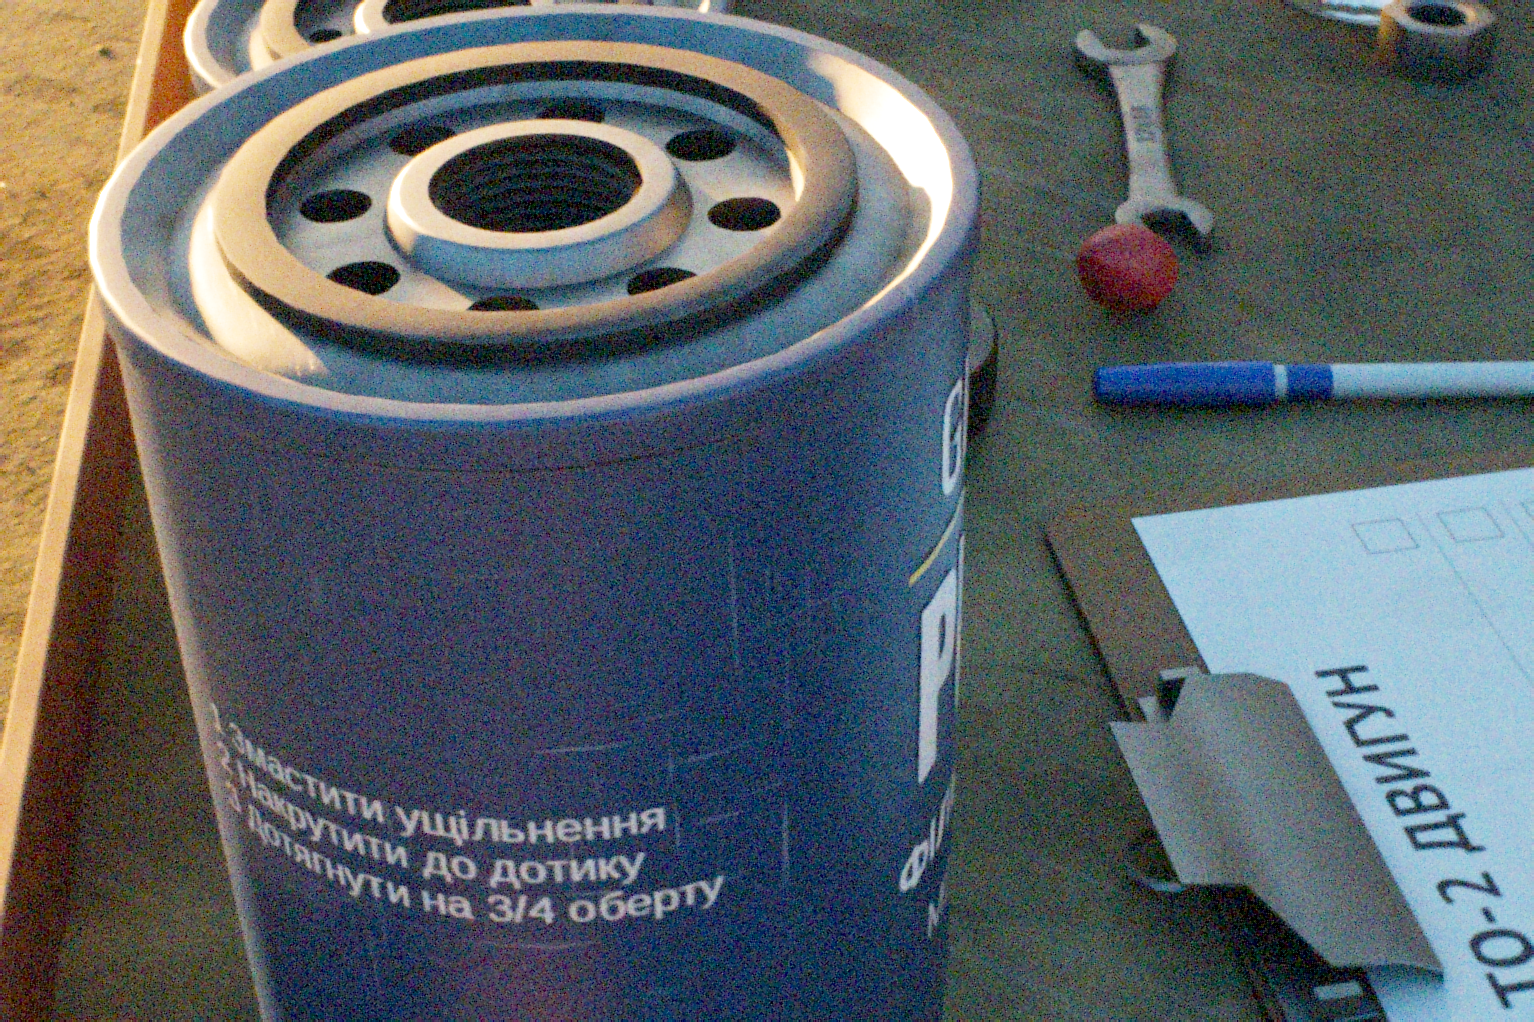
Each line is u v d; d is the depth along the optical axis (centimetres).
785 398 26.4
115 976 43.2
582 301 28.3
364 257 29.3
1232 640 49.4
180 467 28.3
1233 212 64.7
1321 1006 40.5
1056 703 48.5
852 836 31.3
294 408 26.0
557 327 26.9
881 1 76.5
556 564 26.8
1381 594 50.4
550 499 26.3
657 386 26.7
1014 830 45.6
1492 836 44.4
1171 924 43.4
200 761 47.9
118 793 47.2
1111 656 49.1
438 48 33.8
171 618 51.7
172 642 51.0
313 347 27.3
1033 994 42.2
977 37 74.1
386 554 26.9
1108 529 52.7
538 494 26.2
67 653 46.9
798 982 32.1
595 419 25.6
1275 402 57.1
